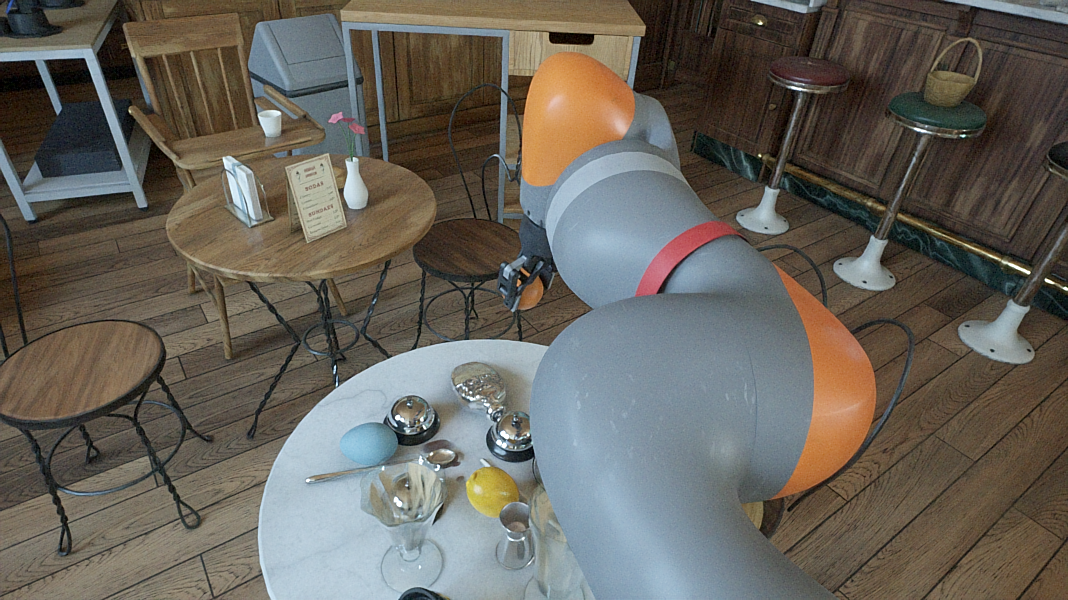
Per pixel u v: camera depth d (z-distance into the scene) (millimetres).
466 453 903
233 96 3115
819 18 3024
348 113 2710
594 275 497
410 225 1429
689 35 4459
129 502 1652
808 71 2571
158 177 3186
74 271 2486
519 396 1002
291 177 1279
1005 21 2410
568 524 347
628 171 504
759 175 3473
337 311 2360
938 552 1650
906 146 2837
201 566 1519
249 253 1302
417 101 3717
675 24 4522
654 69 4672
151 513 1629
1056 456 1945
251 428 1860
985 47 2498
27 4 2478
